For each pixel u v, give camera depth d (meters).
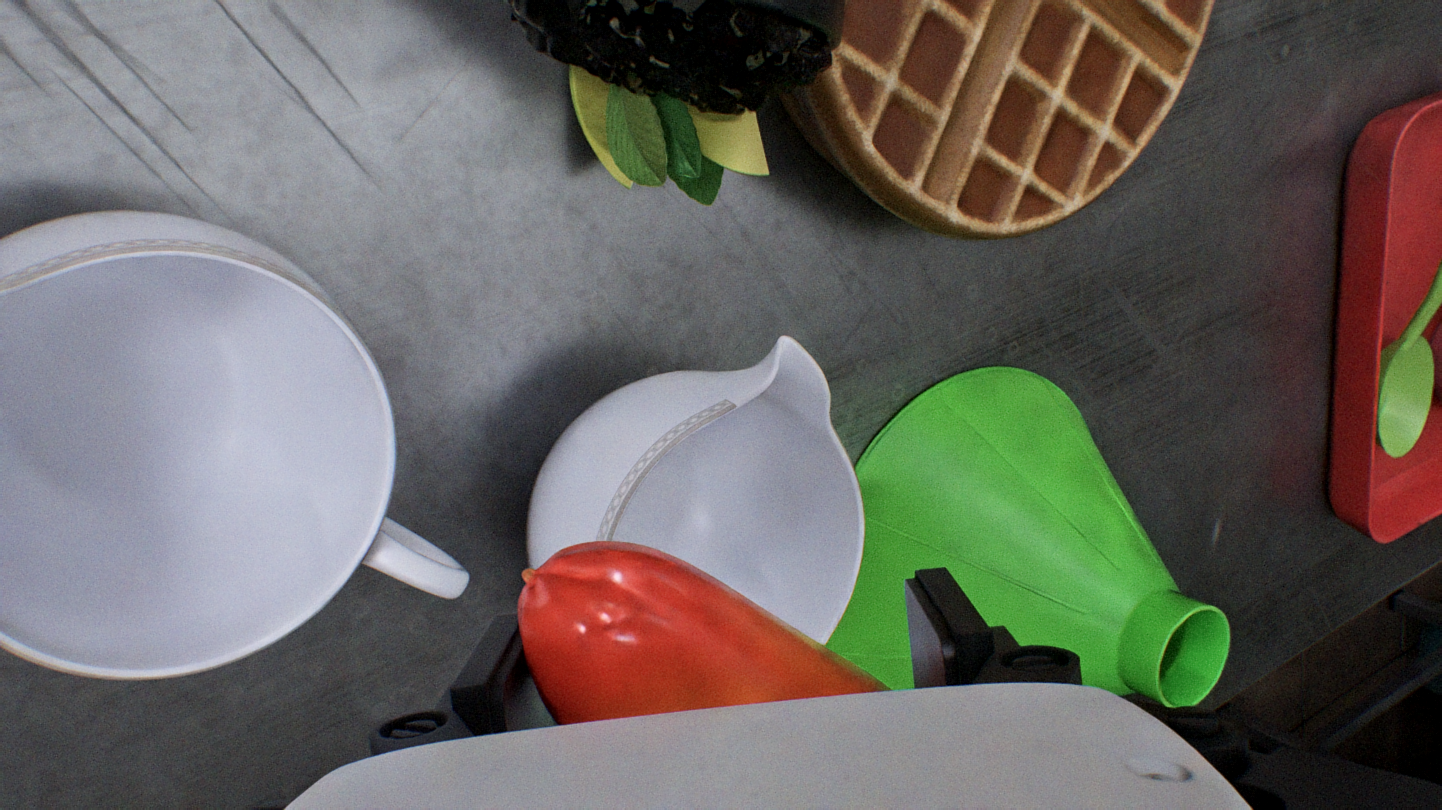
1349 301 0.572
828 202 0.413
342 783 0.139
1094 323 0.500
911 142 0.379
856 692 0.207
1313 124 0.542
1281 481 0.598
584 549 0.200
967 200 0.398
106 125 0.294
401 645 0.366
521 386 0.367
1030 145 0.405
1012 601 0.425
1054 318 0.486
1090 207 0.482
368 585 0.356
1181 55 0.435
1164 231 0.509
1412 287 0.611
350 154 0.325
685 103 0.330
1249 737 2.180
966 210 0.398
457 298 0.350
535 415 0.372
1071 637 0.418
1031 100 0.402
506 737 0.146
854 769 0.119
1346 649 2.415
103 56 0.291
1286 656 0.637
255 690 0.346
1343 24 0.536
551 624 0.191
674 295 0.389
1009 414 0.457
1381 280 0.555
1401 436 0.616
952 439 0.447
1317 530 0.624
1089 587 0.418
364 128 0.325
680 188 0.358
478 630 0.379
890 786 0.114
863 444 0.448
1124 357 0.515
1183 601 0.410
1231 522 0.584
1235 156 0.521
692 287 0.392
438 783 0.131
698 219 0.387
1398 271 0.601
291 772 0.358
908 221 0.396
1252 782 0.148
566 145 0.357
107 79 0.292
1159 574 0.424
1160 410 0.536
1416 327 0.582
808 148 0.403
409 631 0.367
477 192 0.346
